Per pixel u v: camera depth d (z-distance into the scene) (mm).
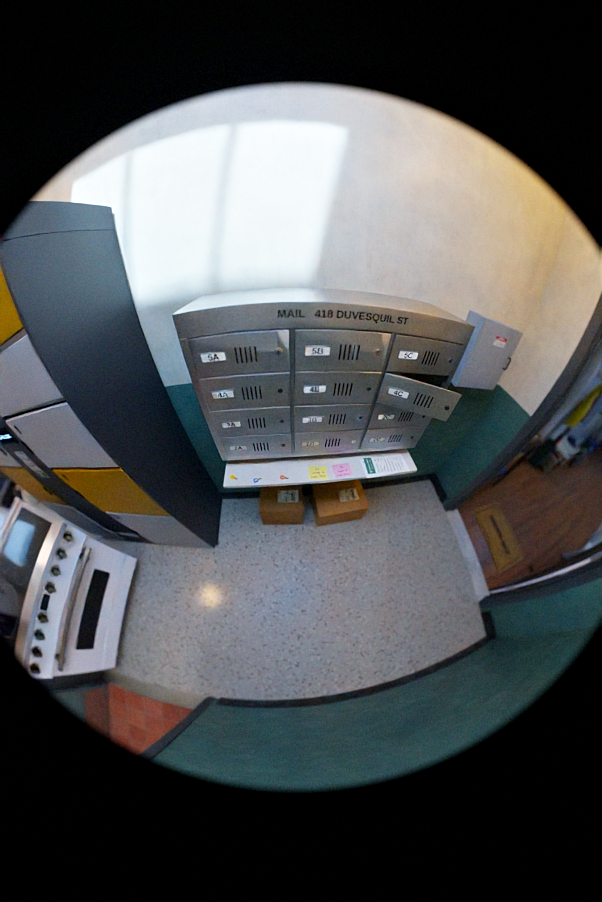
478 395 1112
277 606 1190
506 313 678
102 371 481
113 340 513
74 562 647
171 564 1334
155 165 233
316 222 482
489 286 594
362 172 335
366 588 1266
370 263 593
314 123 196
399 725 324
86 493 711
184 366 848
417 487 1858
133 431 657
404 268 598
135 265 488
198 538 1187
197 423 1112
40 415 363
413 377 877
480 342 706
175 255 504
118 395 569
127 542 1398
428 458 1620
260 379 618
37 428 393
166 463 892
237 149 258
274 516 1488
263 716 529
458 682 474
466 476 1417
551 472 1841
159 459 833
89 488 678
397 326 514
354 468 949
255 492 1729
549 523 1344
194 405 1018
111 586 874
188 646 919
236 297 527
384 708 488
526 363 793
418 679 677
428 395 625
